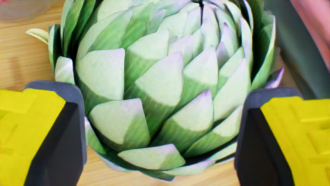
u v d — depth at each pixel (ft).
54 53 0.683
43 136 0.257
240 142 0.303
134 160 0.572
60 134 0.261
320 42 0.765
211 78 0.496
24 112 0.273
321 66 0.794
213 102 0.522
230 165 0.895
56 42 0.689
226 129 0.533
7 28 0.949
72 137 0.284
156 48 0.490
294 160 0.226
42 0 1.011
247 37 0.561
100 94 0.532
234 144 0.573
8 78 0.886
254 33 0.661
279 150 0.239
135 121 0.513
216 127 0.531
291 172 0.220
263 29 0.624
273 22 0.616
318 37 0.770
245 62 0.501
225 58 0.527
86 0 0.574
